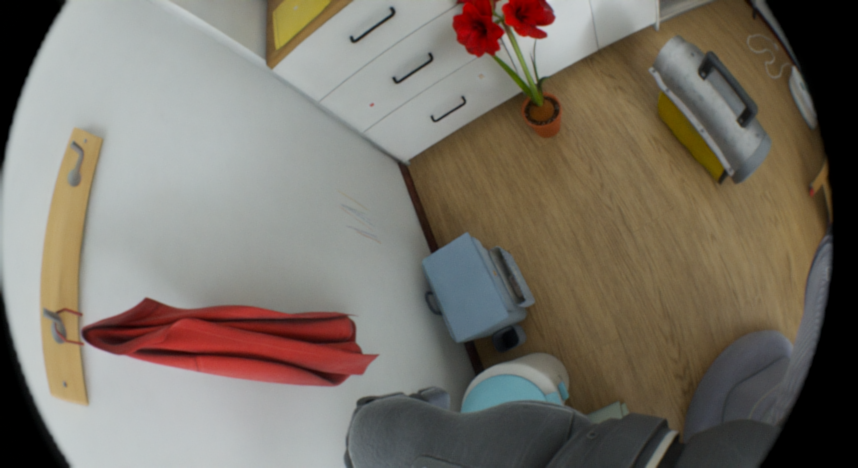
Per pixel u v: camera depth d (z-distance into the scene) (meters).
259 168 0.701
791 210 0.659
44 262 0.203
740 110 0.618
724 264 0.836
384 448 0.103
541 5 0.726
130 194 0.389
